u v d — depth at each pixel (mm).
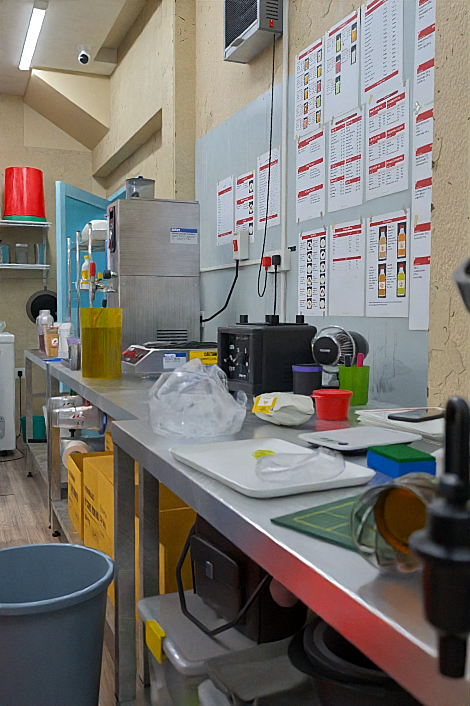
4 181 5490
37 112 5560
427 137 1855
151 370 2454
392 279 2015
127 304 2918
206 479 999
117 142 4830
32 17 3995
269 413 1448
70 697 1472
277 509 850
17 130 5507
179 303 3007
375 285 2097
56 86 4888
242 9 2864
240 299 3098
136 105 4312
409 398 1953
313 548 711
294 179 2585
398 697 846
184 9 3581
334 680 877
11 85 5257
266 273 2741
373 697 853
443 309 1633
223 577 1278
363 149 2146
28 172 5243
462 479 386
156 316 2970
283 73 2630
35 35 4237
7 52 4582
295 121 2567
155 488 1576
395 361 2011
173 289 2993
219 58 3296
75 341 3703
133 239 2912
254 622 1239
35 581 1731
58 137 5634
